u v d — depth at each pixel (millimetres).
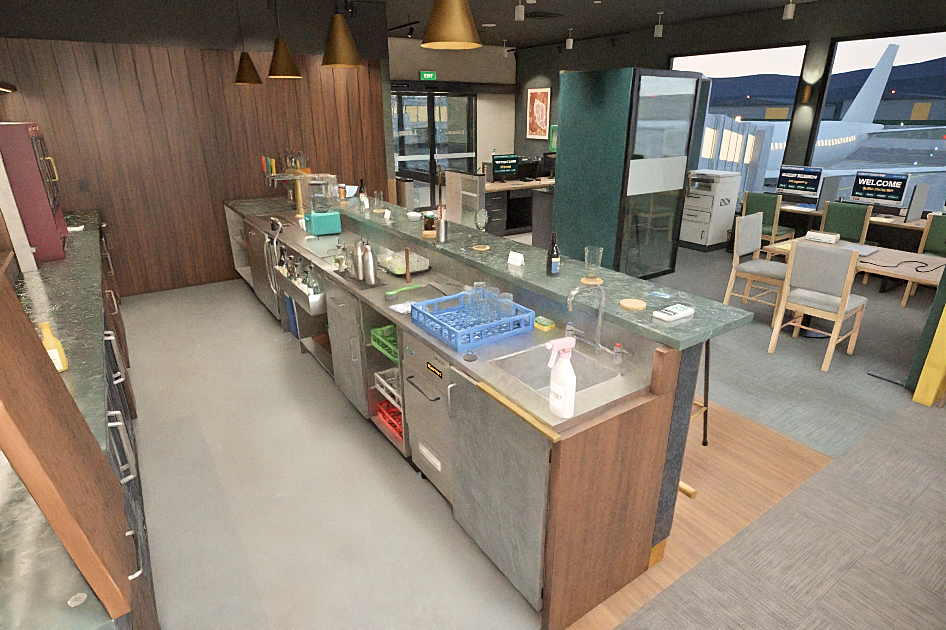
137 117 5068
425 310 2410
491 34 8564
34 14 4457
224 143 5555
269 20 5451
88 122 4872
